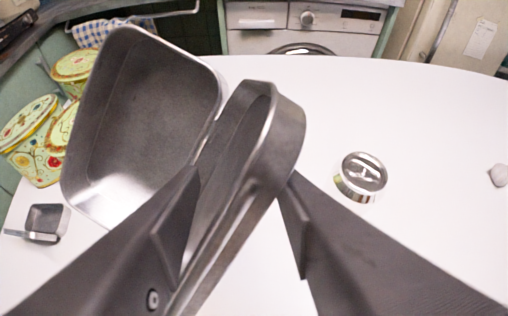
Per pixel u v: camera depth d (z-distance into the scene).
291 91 0.509
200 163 0.096
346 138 0.422
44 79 0.627
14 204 0.328
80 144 0.097
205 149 0.094
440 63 0.734
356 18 0.704
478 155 0.393
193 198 0.058
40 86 0.612
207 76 0.100
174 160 0.110
